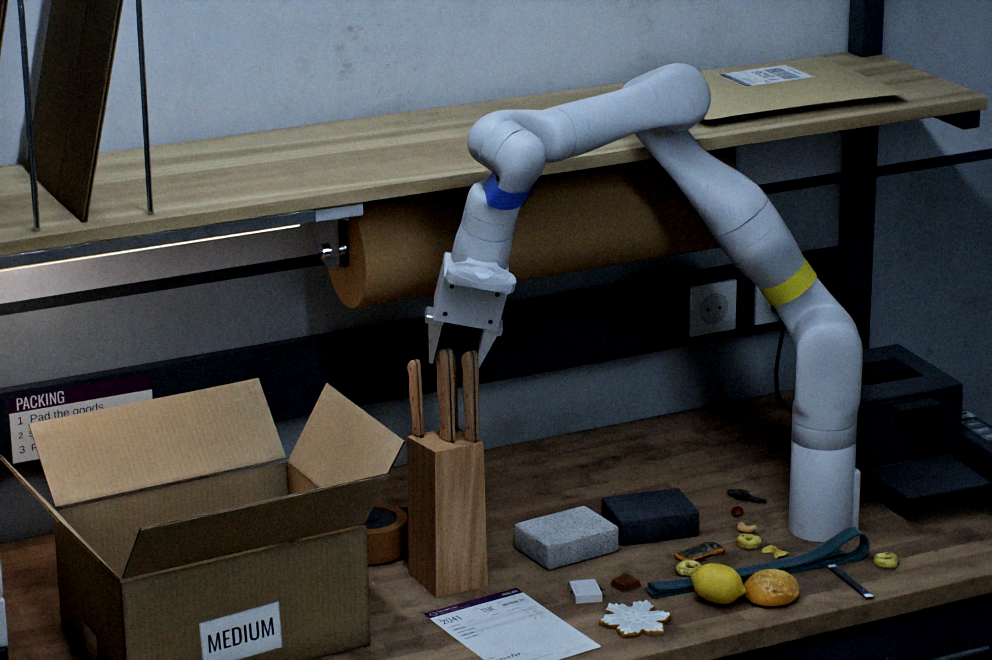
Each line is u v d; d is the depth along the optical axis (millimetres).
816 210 4175
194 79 3643
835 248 4181
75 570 3365
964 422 3893
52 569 3643
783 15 4032
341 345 3838
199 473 3501
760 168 4103
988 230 4340
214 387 3569
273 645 3341
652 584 3546
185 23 3611
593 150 3588
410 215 3594
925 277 4314
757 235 3556
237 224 3377
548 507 3824
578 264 3728
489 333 3457
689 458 3990
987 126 4272
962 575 3595
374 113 3780
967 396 4433
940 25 4167
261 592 3310
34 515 3746
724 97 3751
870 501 3832
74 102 3358
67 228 3284
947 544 3690
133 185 3455
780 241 3572
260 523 3228
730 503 3831
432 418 3985
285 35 3682
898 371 3870
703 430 4095
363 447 3418
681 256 4090
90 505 3434
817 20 4062
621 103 3419
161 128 3644
